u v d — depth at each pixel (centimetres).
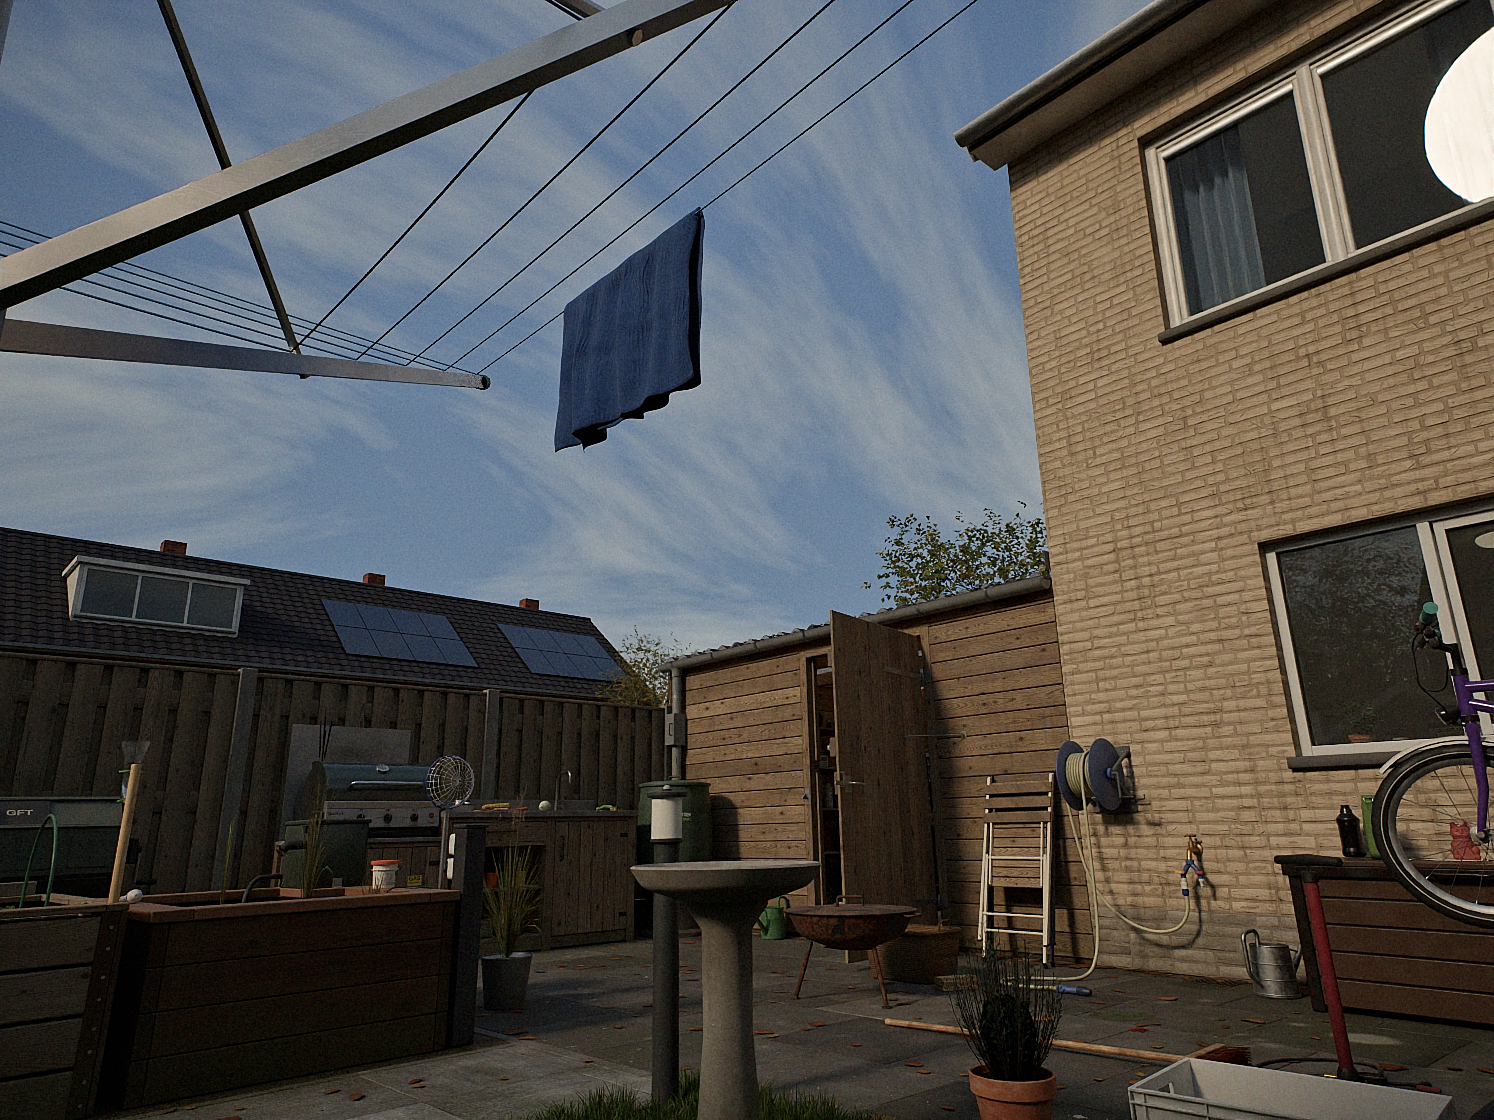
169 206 74.2
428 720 700.8
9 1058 275.5
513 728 745.5
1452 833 406.2
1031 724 590.9
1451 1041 347.8
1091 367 603.3
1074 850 556.9
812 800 716.6
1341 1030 283.5
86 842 495.3
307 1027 326.2
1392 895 389.5
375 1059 338.3
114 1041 311.3
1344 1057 281.8
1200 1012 400.8
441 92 76.0
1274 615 505.6
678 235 153.9
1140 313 585.2
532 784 746.2
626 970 548.5
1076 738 567.9
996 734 608.0
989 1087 222.2
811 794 717.2
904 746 621.0
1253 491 517.7
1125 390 583.1
